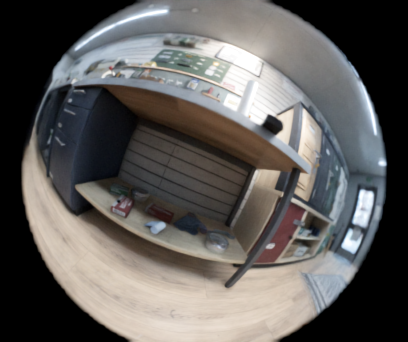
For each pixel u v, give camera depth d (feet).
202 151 3.119
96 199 1.375
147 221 1.749
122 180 2.794
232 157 2.952
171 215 2.178
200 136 2.465
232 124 1.286
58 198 1.036
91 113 1.095
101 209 1.287
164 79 2.259
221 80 2.951
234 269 2.211
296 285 1.349
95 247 1.082
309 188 2.185
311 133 2.081
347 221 3.421
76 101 0.919
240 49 2.935
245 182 3.084
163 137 2.989
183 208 3.176
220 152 2.913
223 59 2.894
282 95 3.255
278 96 3.239
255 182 3.288
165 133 2.746
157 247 2.130
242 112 1.207
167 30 2.272
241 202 3.048
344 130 2.734
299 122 2.028
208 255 1.533
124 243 1.689
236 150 2.322
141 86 1.016
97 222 1.656
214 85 2.401
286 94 3.272
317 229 3.092
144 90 1.093
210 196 3.226
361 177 2.736
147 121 2.669
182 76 2.300
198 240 1.878
